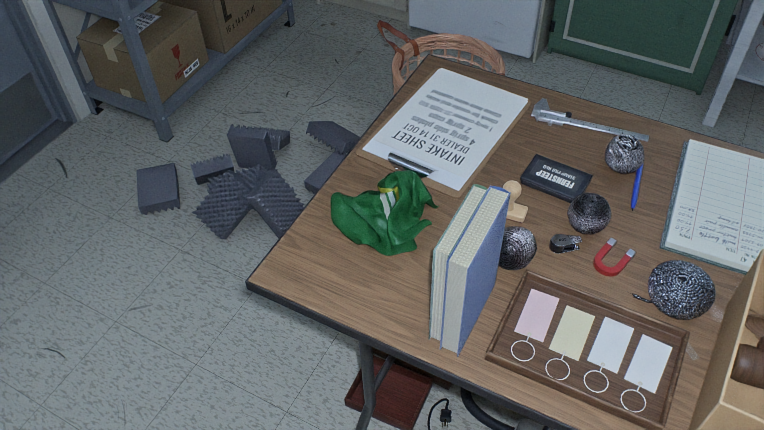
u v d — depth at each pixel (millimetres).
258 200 2055
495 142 1288
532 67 2726
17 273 2097
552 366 968
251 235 2174
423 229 1155
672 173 1226
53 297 2031
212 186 2234
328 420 1747
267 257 1124
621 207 1175
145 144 2483
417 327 1025
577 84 2645
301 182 2327
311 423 1742
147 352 1896
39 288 2055
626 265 1091
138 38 2173
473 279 881
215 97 2656
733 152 1236
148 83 2288
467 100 1374
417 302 1055
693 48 2448
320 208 1194
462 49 2260
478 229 872
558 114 1333
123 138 2510
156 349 1902
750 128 2449
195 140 2489
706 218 1131
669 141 1284
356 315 1043
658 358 970
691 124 2471
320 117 2555
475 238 862
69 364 1875
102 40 2348
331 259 1117
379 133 1315
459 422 1732
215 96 2660
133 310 1992
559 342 993
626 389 940
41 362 1881
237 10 2619
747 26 2143
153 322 1962
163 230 2199
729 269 1076
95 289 2048
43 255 2143
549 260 1102
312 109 2587
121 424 1752
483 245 861
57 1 2206
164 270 2089
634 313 1006
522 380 961
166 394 1807
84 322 1968
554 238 1105
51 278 2080
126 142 2494
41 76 2421
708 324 1011
